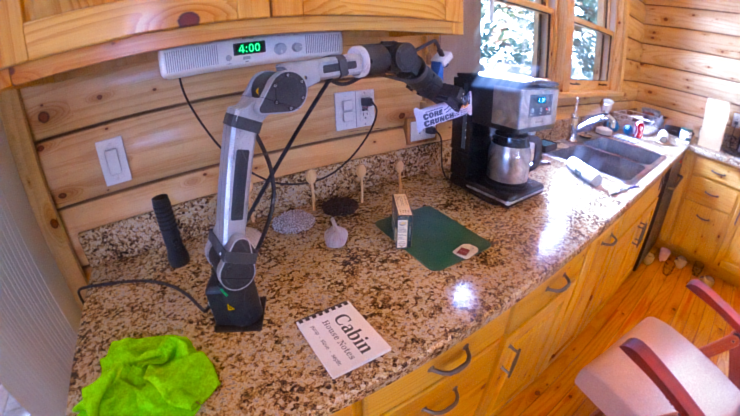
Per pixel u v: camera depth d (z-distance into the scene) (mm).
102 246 704
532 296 761
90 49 368
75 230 671
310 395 435
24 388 569
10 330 522
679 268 1893
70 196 647
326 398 431
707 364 785
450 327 548
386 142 1111
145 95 675
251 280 520
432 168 1224
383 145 1106
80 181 646
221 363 481
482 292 623
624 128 1828
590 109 1884
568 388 1262
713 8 1555
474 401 860
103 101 620
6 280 498
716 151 1605
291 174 949
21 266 509
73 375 412
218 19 442
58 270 624
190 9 413
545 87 820
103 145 646
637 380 803
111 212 719
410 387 597
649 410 707
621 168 1382
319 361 493
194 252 776
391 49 570
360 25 592
